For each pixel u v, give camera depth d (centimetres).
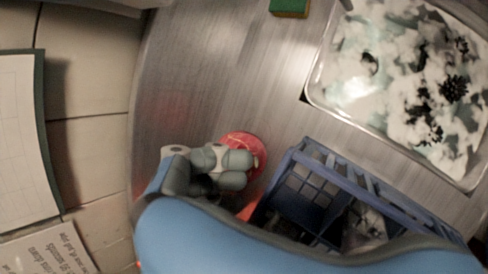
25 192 9.9
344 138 26.7
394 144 24.9
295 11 24.3
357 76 27.6
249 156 17.2
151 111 23.7
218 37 27.3
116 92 19.9
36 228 12.5
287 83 30.3
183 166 12.2
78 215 19.8
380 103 26.2
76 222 19.6
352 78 28.2
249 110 35.0
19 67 6.7
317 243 29.9
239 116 36.3
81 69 14.3
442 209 17.6
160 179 9.8
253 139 29.3
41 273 11.8
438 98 19.7
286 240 5.8
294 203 28.1
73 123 15.9
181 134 31.5
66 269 17.3
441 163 20.5
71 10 9.8
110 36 15.5
